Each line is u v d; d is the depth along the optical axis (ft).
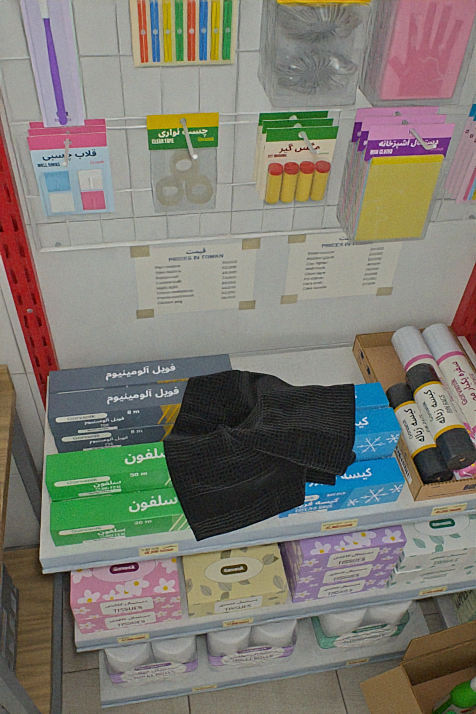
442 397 3.387
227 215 3.355
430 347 3.949
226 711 5.227
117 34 2.568
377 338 4.053
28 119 2.802
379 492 3.226
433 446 3.348
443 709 4.986
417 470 3.350
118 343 3.900
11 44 2.564
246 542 3.232
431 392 3.418
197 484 3.047
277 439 3.061
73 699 5.243
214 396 3.353
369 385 3.363
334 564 3.748
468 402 3.588
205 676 4.977
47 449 3.488
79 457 3.069
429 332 3.990
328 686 5.395
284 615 4.117
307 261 3.671
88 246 3.290
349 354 4.092
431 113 2.986
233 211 3.353
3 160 2.832
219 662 4.779
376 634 4.908
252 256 3.577
